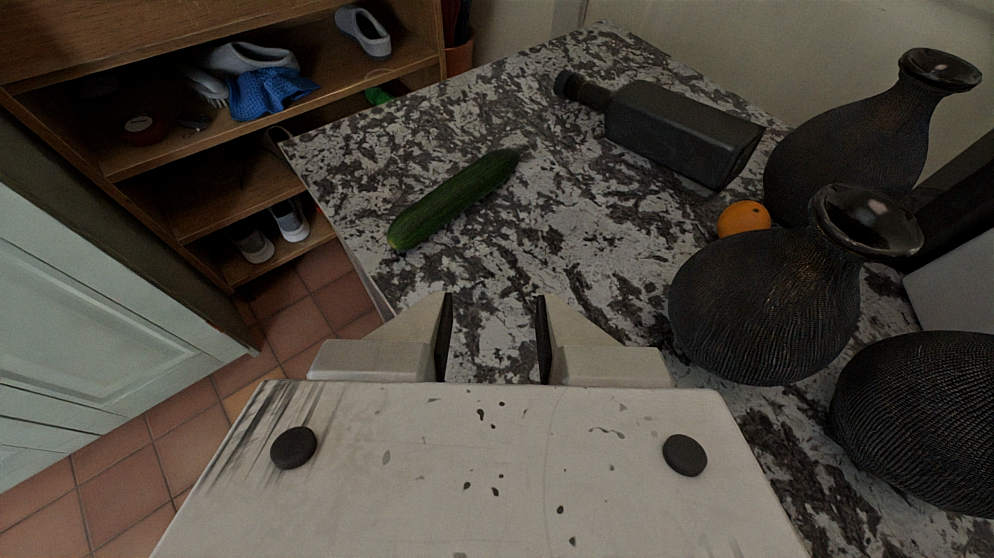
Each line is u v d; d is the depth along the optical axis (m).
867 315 0.384
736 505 0.052
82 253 0.592
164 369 0.854
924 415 0.239
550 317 0.103
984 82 0.478
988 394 0.221
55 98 0.699
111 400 0.820
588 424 0.061
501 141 0.497
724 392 0.336
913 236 0.209
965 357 0.238
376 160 0.468
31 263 0.559
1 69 0.520
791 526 0.051
